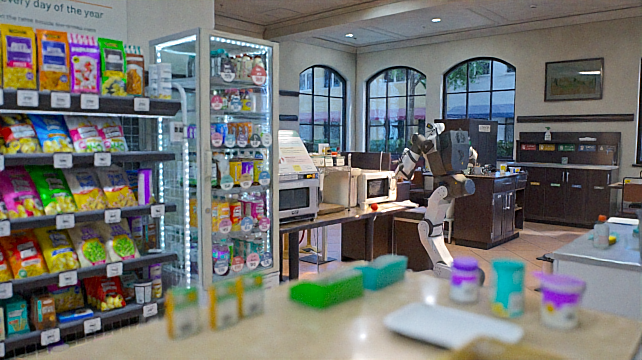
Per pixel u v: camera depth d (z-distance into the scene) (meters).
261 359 0.825
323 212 3.577
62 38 2.076
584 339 0.906
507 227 5.878
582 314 1.038
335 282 1.086
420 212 4.393
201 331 0.943
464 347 0.725
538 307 1.085
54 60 2.039
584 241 2.369
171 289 2.786
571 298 0.949
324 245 5.004
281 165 3.108
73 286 2.443
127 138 2.704
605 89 7.093
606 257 2.041
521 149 7.960
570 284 0.958
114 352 0.843
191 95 3.138
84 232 2.336
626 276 1.961
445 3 5.989
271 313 1.045
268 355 0.841
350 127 10.199
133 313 2.426
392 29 8.406
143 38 2.868
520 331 0.898
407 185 4.860
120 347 0.864
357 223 4.898
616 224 2.853
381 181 4.294
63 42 2.075
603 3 6.575
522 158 7.959
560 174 7.105
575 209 6.991
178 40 2.616
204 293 2.557
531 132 7.835
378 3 6.642
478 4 5.995
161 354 0.839
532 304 1.105
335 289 1.088
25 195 2.093
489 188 5.517
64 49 2.070
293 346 0.879
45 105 2.012
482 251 5.531
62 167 2.132
